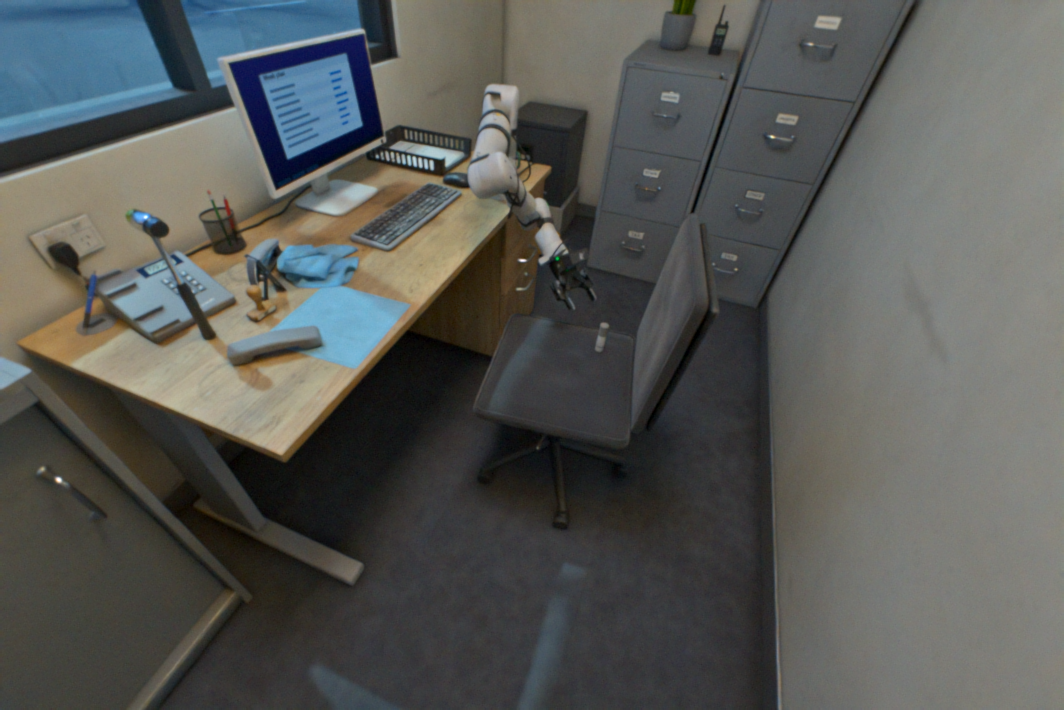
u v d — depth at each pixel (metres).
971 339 0.832
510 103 1.343
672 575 1.381
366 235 1.285
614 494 1.573
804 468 1.345
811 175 1.956
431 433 1.725
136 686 1.037
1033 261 0.747
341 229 1.346
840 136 1.835
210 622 1.156
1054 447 0.618
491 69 2.597
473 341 1.993
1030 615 0.583
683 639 1.256
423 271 1.204
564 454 1.684
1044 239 0.738
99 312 1.019
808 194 2.011
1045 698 0.537
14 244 0.909
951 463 0.790
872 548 0.930
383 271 1.195
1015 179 0.844
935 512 0.792
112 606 0.924
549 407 1.228
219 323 1.012
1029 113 0.860
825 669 0.962
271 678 1.146
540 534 1.455
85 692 0.922
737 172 2.055
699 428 1.806
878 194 1.411
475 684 1.158
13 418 0.683
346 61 1.340
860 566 0.950
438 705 1.123
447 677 1.166
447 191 1.527
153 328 0.941
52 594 0.808
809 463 1.323
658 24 2.326
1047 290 0.704
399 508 1.497
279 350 0.958
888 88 1.592
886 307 1.161
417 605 1.286
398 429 1.731
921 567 0.786
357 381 0.929
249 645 1.196
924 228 1.097
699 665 1.212
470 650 1.212
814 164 1.928
